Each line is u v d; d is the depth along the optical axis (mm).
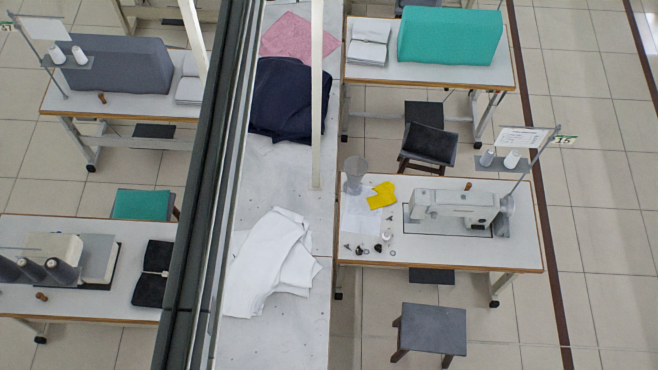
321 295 2664
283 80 3017
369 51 3360
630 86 4316
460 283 3495
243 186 2943
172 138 3869
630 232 3701
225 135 1346
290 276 2589
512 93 4251
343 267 3051
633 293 3494
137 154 3893
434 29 3174
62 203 3692
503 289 3278
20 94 4119
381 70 3358
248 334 2564
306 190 2941
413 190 2667
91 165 3764
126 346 3250
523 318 3396
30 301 2612
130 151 3903
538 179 3882
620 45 4524
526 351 3300
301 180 2970
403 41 3256
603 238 3674
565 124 4121
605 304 3454
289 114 3020
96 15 4528
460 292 3466
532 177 3889
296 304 2639
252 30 1558
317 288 2681
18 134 3947
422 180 2991
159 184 3782
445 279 3430
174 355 1099
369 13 4624
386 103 4171
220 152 1333
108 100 3193
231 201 1397
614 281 3530
